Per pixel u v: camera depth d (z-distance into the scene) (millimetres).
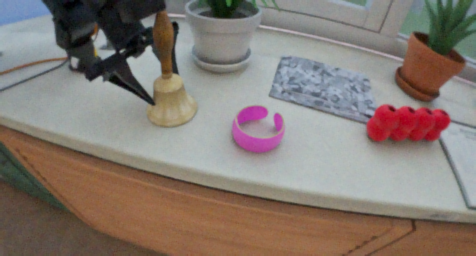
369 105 402
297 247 464
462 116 435
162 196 382
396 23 531
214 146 324
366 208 293
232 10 386
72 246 836
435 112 334
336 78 456
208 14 429
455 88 526
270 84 434
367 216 345
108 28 284
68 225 897
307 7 565
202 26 367
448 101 471
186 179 318
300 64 476
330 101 401
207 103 384
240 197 359
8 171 760
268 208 349
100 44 506
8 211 875
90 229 904
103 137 317
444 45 380
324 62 516
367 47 600
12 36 544
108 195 470
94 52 423
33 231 841
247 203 353
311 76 452
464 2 340
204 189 364
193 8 426
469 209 266
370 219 341
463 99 491
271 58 502
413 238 352
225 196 359
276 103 398
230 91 410
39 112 338
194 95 395
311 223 352
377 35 567
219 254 641
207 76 436
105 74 284
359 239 385
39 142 389
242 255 591
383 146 348
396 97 451
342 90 429
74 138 312
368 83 444
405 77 462
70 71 424
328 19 579
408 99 452
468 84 561
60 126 322
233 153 319
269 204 354
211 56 422
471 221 282
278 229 398
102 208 570
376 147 345
